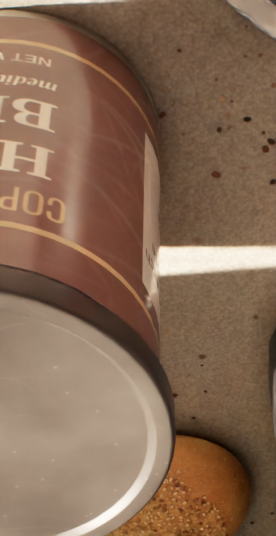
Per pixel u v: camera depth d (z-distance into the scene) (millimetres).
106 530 328
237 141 403
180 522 497
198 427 507
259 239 435
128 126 351
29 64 339
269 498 545
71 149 319
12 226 287
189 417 502
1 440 302
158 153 379
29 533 330
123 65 370
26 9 362
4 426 298
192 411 500
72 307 271
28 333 275
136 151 348
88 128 331
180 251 437
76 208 303
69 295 273
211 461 497
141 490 316
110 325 277
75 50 354
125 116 352
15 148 309
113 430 301
